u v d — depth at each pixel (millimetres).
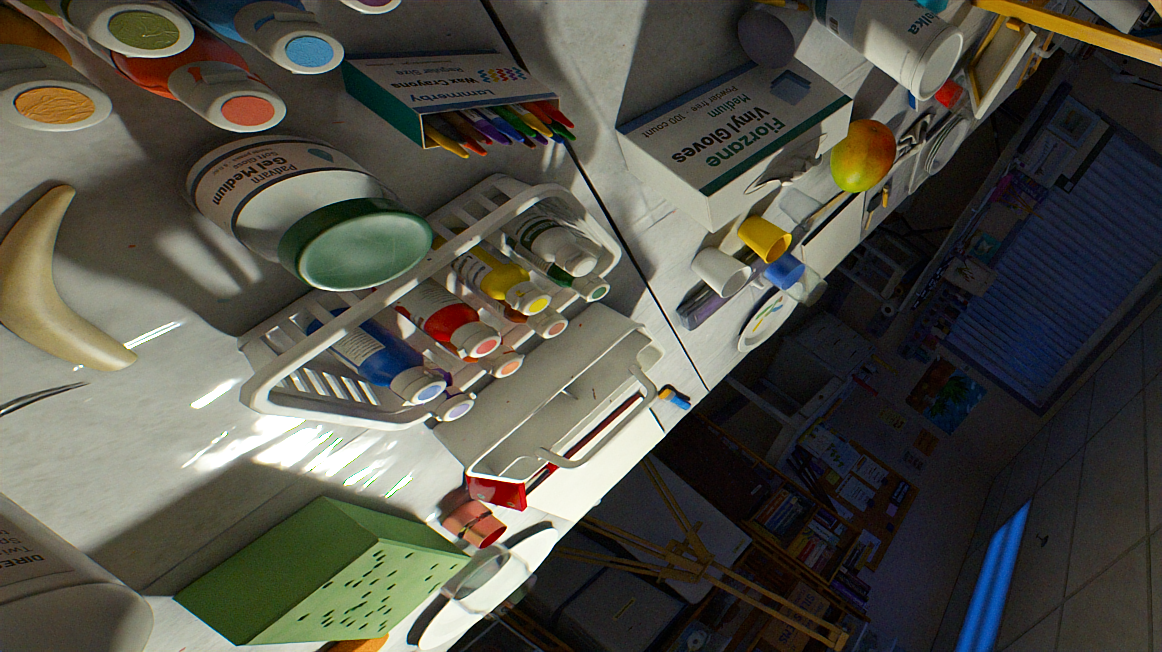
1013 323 4580
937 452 5026
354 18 326
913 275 4005
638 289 776
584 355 668
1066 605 2402
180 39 211
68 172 271
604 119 533
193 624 498
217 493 440
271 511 493
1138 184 3909
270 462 462
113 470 368
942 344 4766
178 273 332
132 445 368
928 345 4715
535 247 476
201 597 467
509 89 383
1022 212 4129
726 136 596
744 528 3220
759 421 4197
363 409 451
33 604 224
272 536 500
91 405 337
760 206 939
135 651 248
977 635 3066
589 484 1040
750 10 612
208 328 363
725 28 596
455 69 370
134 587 430
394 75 340
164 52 210
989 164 4091
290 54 240
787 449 3639
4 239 266
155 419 371
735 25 606
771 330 1399
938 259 3743
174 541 434
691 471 3227
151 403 362
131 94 272
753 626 3117
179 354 358
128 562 414
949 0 1071
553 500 951
